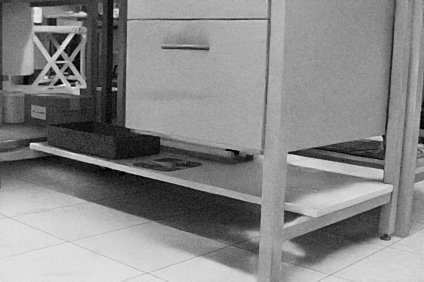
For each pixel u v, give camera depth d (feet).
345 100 4.796
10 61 12.855
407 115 5.474
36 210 6.103
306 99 4.370
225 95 4.207
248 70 4.055
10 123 8.055
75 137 6.465
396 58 5.281
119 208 6.318
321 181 5.467
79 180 7.539
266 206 4.077
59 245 5.071
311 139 4.491
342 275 4.621
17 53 12.954
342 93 4.746
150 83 4.693
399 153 5.414
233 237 5.488
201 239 5.397
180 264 4.749
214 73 4.254
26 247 4.979
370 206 5.151
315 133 4.522
